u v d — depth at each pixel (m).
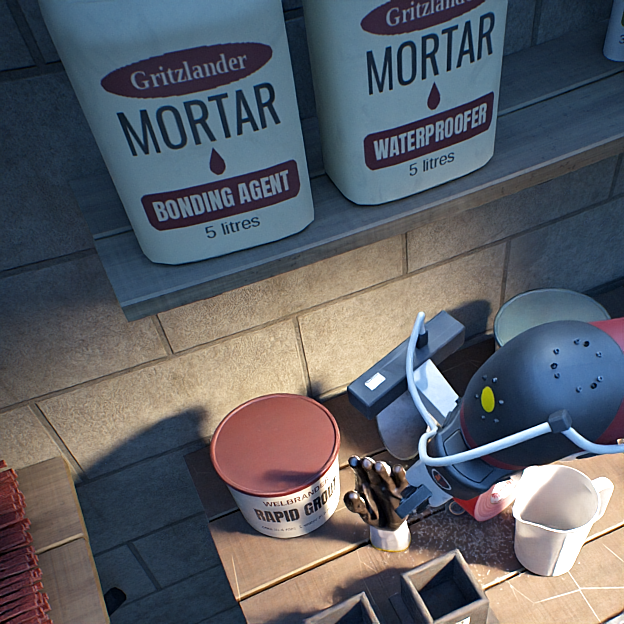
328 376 1.350
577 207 1.326
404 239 1.194
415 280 1.272
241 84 0.688
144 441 1.266
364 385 0.647
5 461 1.129
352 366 1.360
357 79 0.743
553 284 1.452
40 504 1.146
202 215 0.765
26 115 0.843
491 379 0.505
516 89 0.990
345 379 1.377
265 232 0.807
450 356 1.402
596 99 0.965
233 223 0.784
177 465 1.346
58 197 0.916
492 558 1.138
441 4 0.724
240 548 1.165
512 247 1.323
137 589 1.576
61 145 0.877
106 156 0.714
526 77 1.005
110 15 0.624
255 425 1.123
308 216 0.827
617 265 1.500
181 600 1.685
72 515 1.131
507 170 0.889
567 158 0.904
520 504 1.086
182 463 1.348
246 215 0.783
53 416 1.146
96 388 1.141
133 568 1.516
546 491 1.101
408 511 0.711
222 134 0.713
